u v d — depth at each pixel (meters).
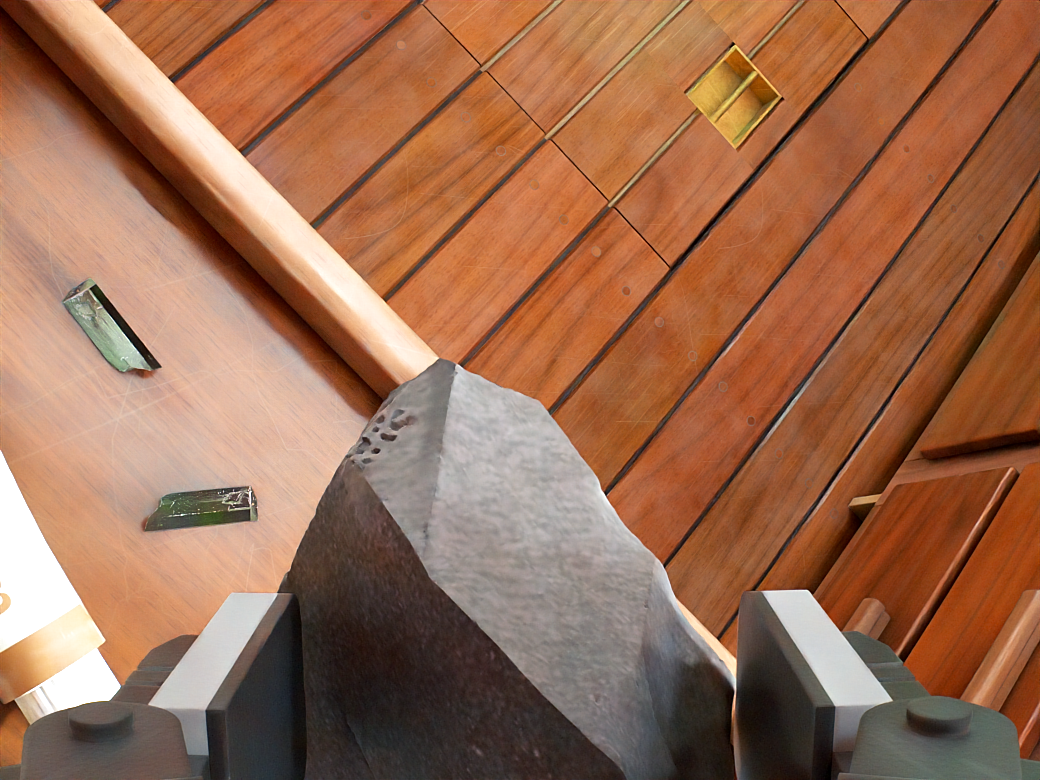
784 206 1.598
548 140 1.479
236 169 0.384
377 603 0.128
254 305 0.411
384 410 0.135
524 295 1.437
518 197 1.448
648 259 1.503
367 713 0.133
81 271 0.390
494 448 0.135
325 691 0.138
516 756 0.117
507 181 1.448
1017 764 0.085
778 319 1.565
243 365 0.406
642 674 0.122
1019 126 1.805
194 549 0.390
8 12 0.385
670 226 1.524
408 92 1.414
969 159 1.752
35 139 0.390
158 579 0.384
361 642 0.131
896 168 1.688
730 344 1.533
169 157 0.384
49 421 0.378
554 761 0.114
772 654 0.119
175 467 0.392
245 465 0.401
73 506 0.377
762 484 1.516
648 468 1.458
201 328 0.403
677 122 1.554
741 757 0.135
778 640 0.117
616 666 0.121
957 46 1.781
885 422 1.607
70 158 0.394
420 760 0.127
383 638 0.128
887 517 1.368
